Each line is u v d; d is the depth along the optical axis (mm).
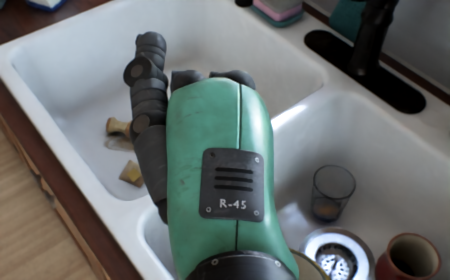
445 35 756
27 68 895
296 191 886
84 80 998
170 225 249
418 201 778
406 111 753
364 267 801
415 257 771
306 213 867
